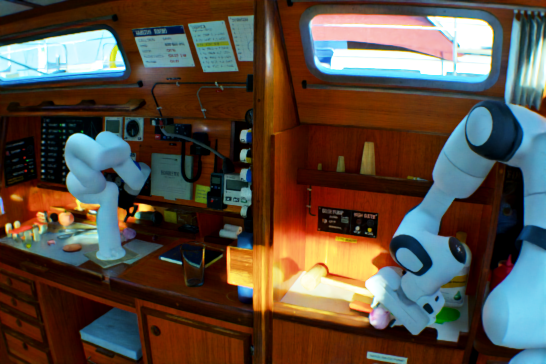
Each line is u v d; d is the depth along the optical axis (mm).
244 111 1502
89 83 1650
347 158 1502
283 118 1329
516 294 612
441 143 1371
